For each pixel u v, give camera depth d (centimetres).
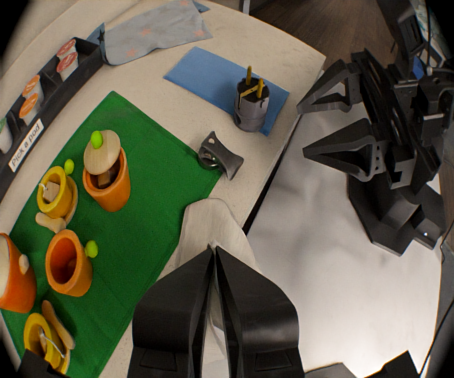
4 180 24.6
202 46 41.5
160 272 24.0
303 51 43.9
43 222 22.7
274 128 33.5
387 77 17.9
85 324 20.5
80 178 27.9
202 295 9.5
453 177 163.8
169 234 25.9
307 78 39.7
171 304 7.3
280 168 41.9
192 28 44.5
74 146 30.1
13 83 28.8
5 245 15.5
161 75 37.2
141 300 7.2
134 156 29.9
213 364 28.3
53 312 18.8
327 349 29.4
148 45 40.9
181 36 42.9
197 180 28.9
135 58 39.4
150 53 40.2
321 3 285.8
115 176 26.6
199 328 10.5
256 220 37.5
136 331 6.5
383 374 5.6
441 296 109.0
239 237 26.2
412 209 32.1
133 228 25.8
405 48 13.5
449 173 165.0
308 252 35.7
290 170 41.9
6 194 25.7
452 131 206.0
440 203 35.6
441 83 14.9
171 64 38.7
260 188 30.5
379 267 35.0
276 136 32.8
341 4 306.3
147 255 24.7
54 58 36.1
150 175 28.8
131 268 23.9
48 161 28.9
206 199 26.8
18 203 25.4
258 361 6.4
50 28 32.3
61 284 18.2
